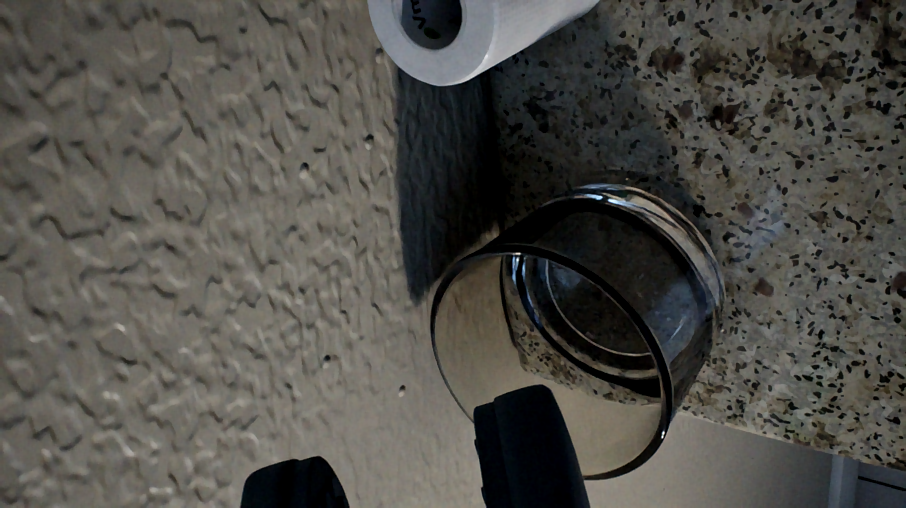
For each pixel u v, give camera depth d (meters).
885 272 0.287
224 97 0.242
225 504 0.268
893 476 1.359
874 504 1.399
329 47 0.273
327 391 0.299
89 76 0.208
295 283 0.278
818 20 0.264
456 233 0.349
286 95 0.261
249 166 0.254
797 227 0.296
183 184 0.236
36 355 0.208
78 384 0.219
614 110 0.315
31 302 0.205
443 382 0.359
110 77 0.213
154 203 0.229
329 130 0.279
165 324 0.238
